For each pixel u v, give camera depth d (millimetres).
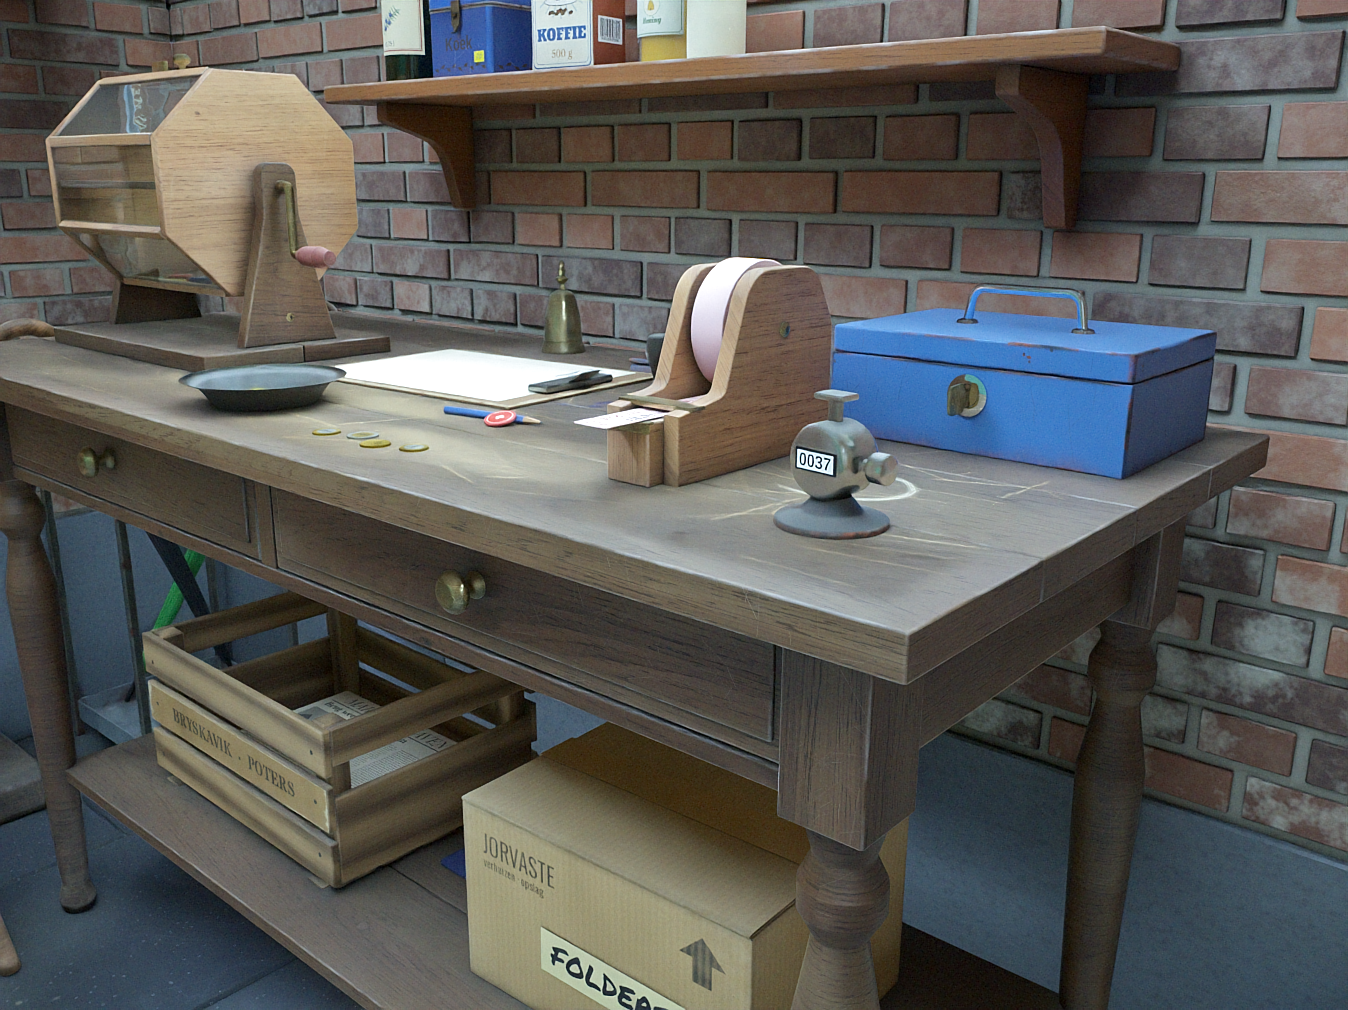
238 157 1297
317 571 1019
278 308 1333
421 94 1429
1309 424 1018
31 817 1871
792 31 1269
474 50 1410
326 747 1248
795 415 904
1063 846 1245
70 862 1605
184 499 1151
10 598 1493
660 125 1415
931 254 1215
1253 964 1135
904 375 939
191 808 1476
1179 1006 1195
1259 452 975
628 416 811
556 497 787
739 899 963
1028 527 725
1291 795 1087
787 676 669
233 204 1303
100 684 2218
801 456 716
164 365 1316
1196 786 1144
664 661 754
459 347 1470
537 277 1612
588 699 816
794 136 1293
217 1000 1466
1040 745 1251
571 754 1201
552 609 817
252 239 1312
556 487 812
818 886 692
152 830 1426
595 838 1051
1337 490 1010
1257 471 1048
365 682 1725
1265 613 1069
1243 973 1143
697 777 1158
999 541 697
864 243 1265
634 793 1126
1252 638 1081
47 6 1945
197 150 1261
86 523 2144
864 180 1247
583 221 1533
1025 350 868
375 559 951
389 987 1153
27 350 1426
